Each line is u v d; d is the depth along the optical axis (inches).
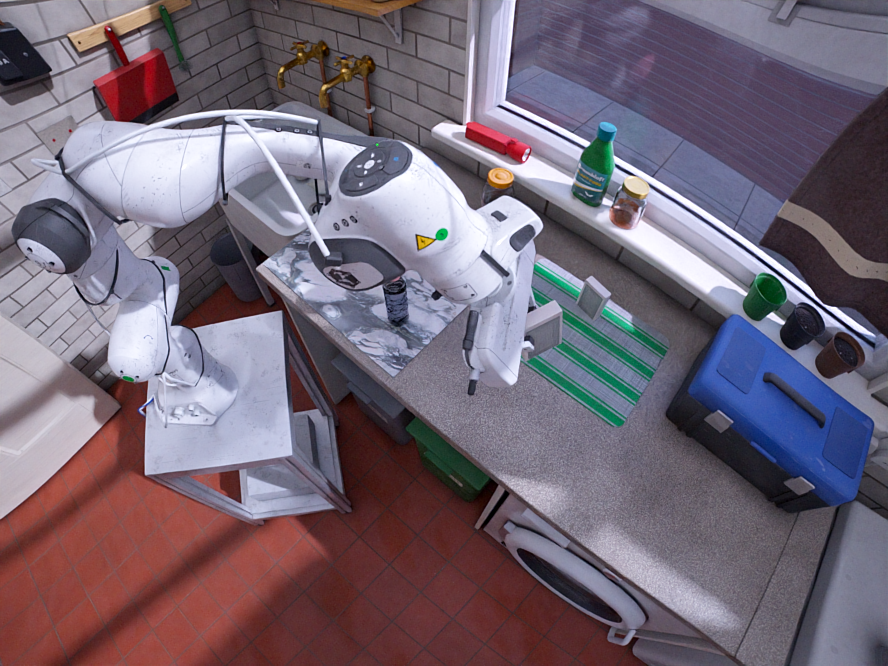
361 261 17.07
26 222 15.73
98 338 67.12
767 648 25.62
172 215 17.01
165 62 48.29
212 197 18.24
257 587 58.97
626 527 31.11
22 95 39.88
